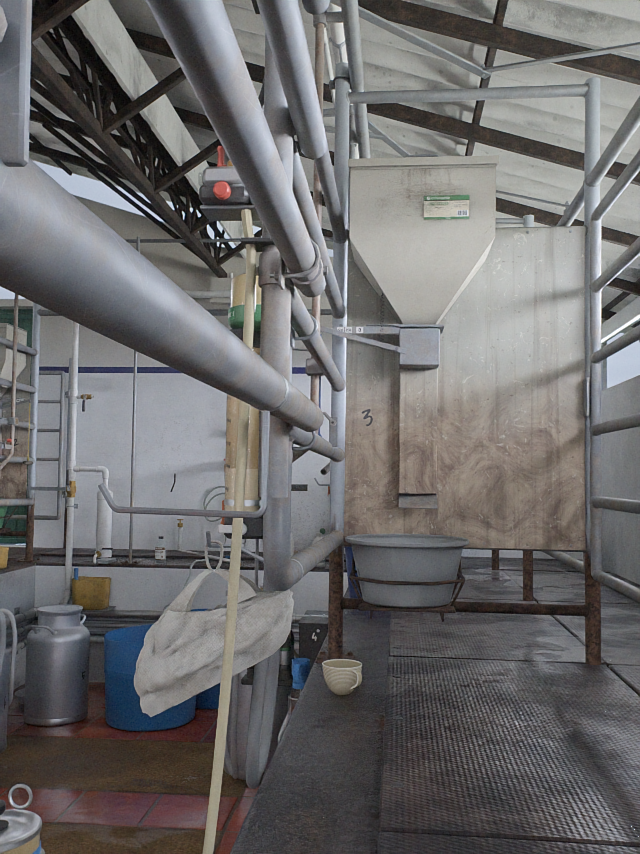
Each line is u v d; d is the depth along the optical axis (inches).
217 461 243.81
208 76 24.90
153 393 246.64
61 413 243.77
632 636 120.29
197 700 186.14
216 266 231.84
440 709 81.06
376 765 67.32
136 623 208.04
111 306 15.21
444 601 92.78
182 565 209.78
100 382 248.28
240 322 66.15
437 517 104.19
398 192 95.14
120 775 145.64
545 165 148.95
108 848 117.81
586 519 102.82
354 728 76.93
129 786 140.64
